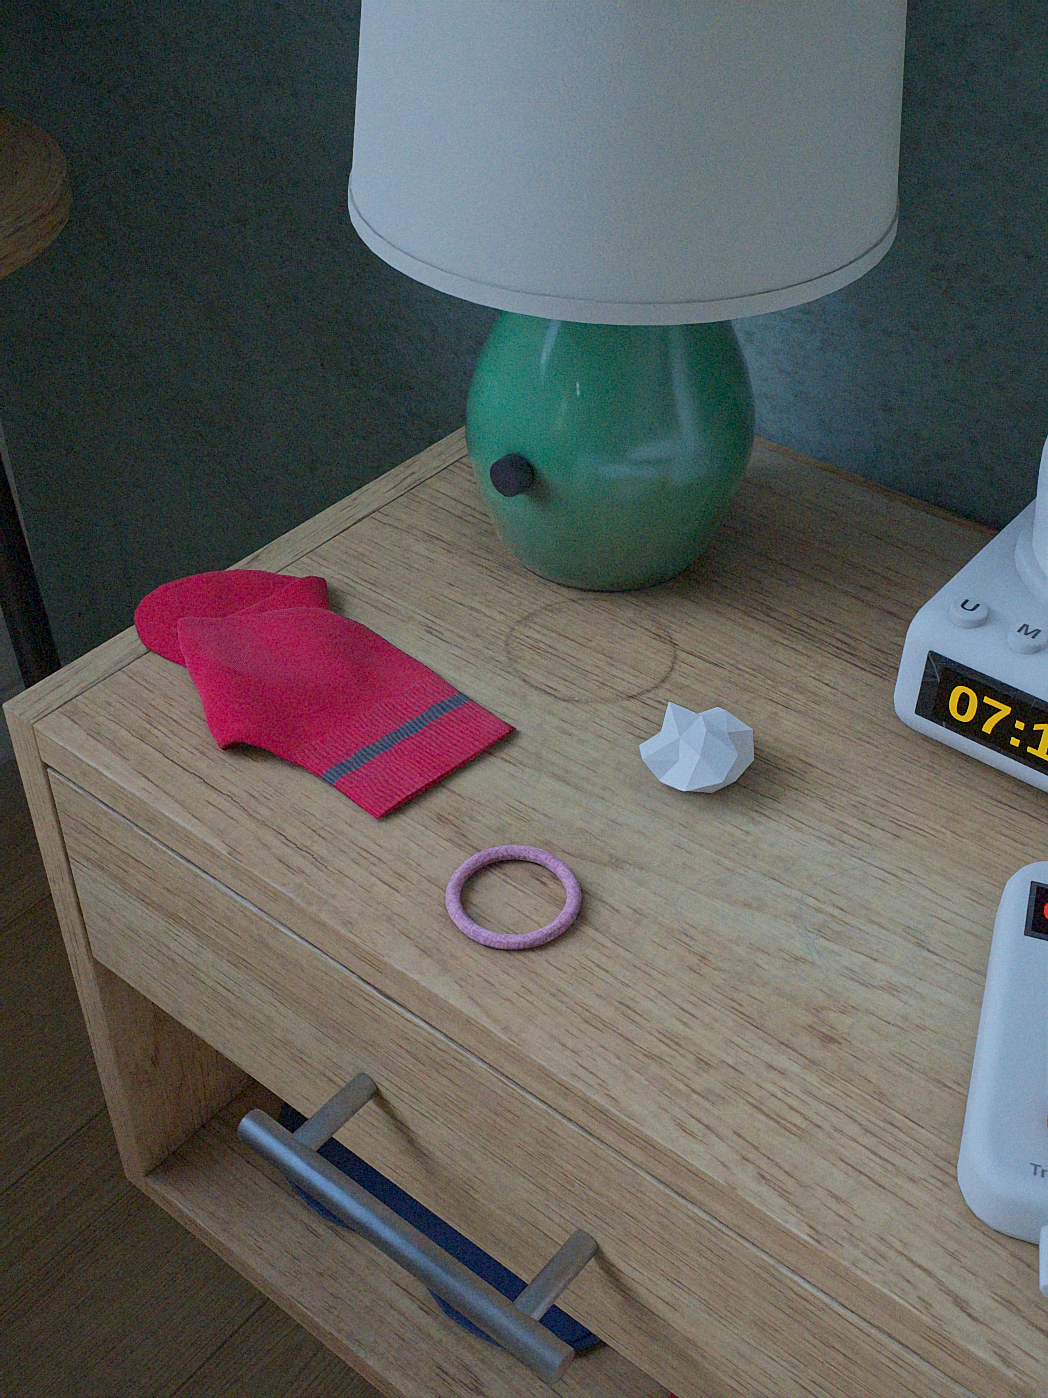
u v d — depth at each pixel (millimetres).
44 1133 1102
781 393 743
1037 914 486
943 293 664
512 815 551
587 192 490
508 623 634
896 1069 471
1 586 872
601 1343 711
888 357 696
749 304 514
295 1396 963
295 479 1024
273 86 855
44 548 1294
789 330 722
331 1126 538
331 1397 963
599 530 615
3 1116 1113
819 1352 453
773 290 516
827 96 491
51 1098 1125
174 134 928
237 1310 1005
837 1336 443
